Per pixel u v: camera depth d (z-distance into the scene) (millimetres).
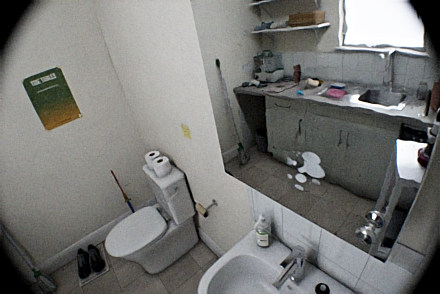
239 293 818
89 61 1560
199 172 1231
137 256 1411
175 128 1214
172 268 1689
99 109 1719
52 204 1674
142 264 1553
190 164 1289
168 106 1148
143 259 1481
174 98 1043
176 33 773
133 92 1557
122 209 2123
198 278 1580
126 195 2048
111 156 1900
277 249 815
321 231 632
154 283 1596
